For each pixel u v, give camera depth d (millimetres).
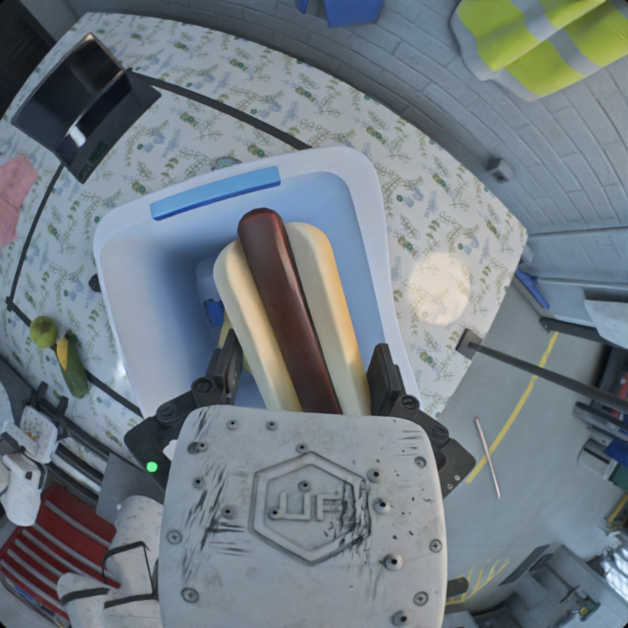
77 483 559
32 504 317
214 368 153
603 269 750
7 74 474
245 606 50
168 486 81
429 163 602
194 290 532
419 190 607
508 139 639
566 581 1797
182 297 455
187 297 481
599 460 1644
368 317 301
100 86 434
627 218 478
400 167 594
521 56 312
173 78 489
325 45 669
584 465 1842
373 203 258
